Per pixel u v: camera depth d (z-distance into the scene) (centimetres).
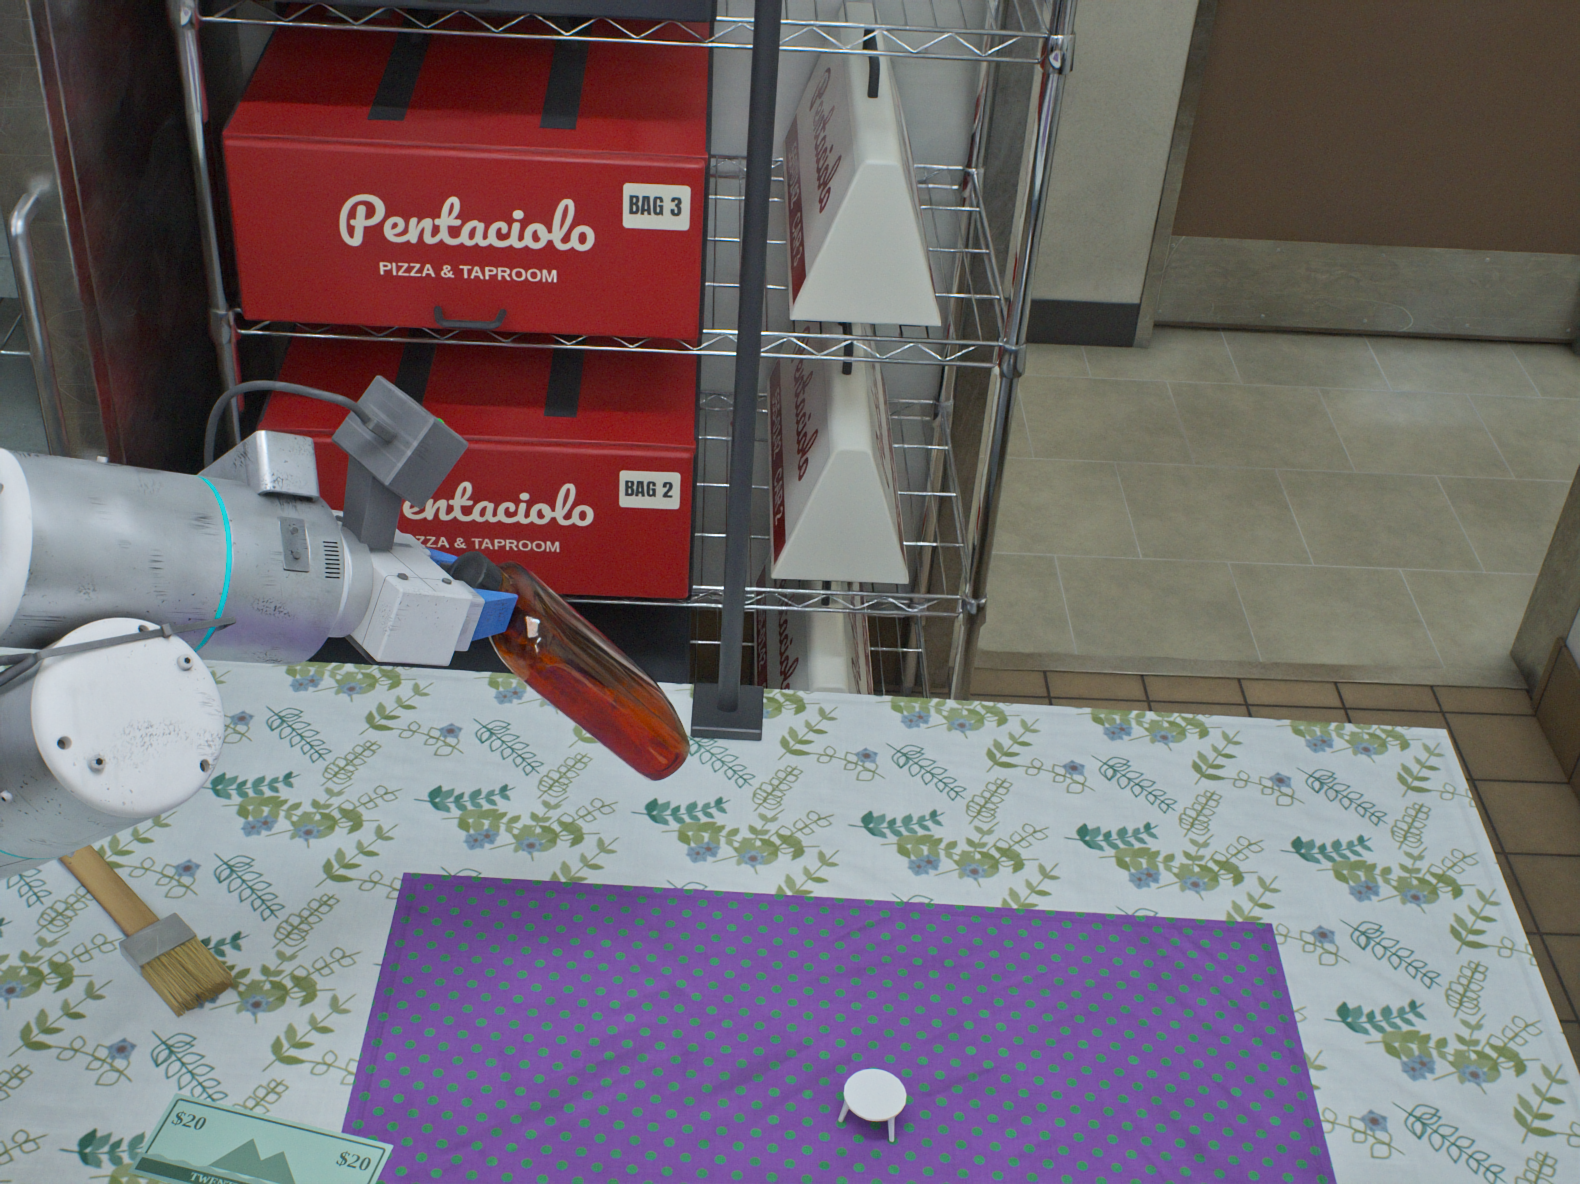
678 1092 132.6
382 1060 133.4
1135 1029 139.3
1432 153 380.1
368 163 198.3
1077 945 145.5
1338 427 376.3
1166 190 375.7
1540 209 387.5
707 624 298.8
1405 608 330.5
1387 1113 134.7
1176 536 343.8
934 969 142.8
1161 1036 138.9
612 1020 137.3
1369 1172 130.6
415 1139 128.4
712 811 154.9
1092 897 149.6
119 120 193.3
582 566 229.2
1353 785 161.6
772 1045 136.3
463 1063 133.6
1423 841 156.7
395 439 107.2
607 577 230.2
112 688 94.6
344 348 234.2
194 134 199.0
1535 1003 143.5
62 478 96.2
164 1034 134.3
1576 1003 261.3
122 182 195.1
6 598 93.6
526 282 206.6
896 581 234.7
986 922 146.8
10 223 173.5
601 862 149.7
